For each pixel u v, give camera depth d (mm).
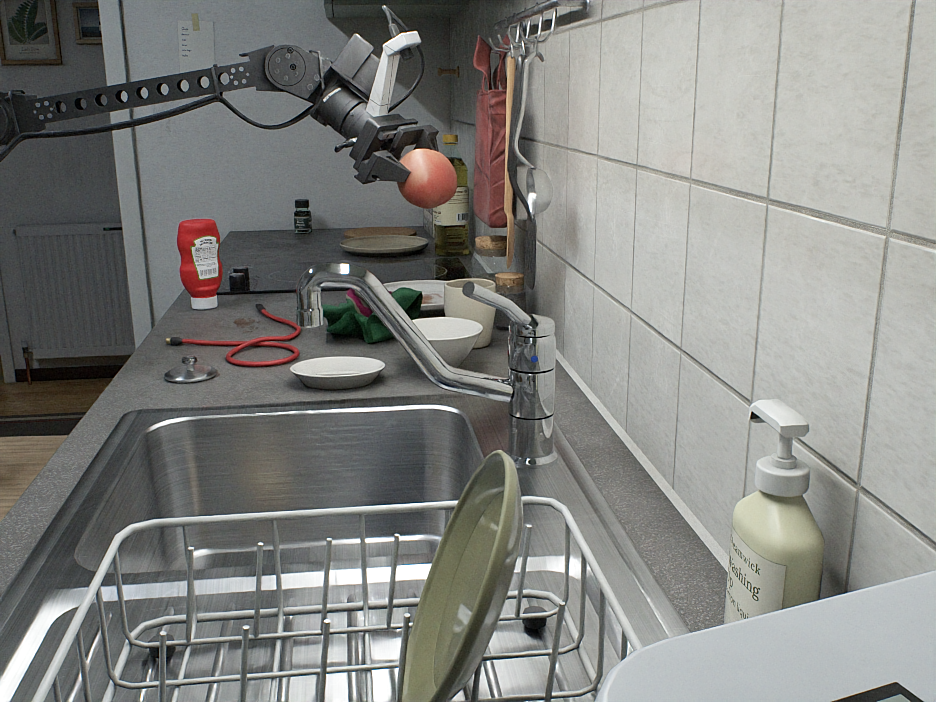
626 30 945
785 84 611
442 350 1198
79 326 4149
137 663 625
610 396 1065
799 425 542
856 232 534
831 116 555
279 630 642
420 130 1263
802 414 608
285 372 1258
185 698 589
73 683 600
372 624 670
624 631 499
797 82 595
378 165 1194
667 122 838
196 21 2379
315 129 2491
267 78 1231
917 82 470
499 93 1376
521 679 606
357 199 2556
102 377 4310
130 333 4189
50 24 3881
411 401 1129
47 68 3934
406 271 1917
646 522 814
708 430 773
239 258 2120
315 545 1128
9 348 4213
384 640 650
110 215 4131
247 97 2447
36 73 3934
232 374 1251
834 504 572
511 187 1332
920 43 466
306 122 2483
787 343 625
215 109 2445
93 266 4091
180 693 594
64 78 3954
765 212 649
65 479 915
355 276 866
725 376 732
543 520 815
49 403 3968
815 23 569
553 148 1299
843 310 552
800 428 543
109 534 860
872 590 227
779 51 617
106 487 890
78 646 516
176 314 1592
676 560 748
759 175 656
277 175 2511
